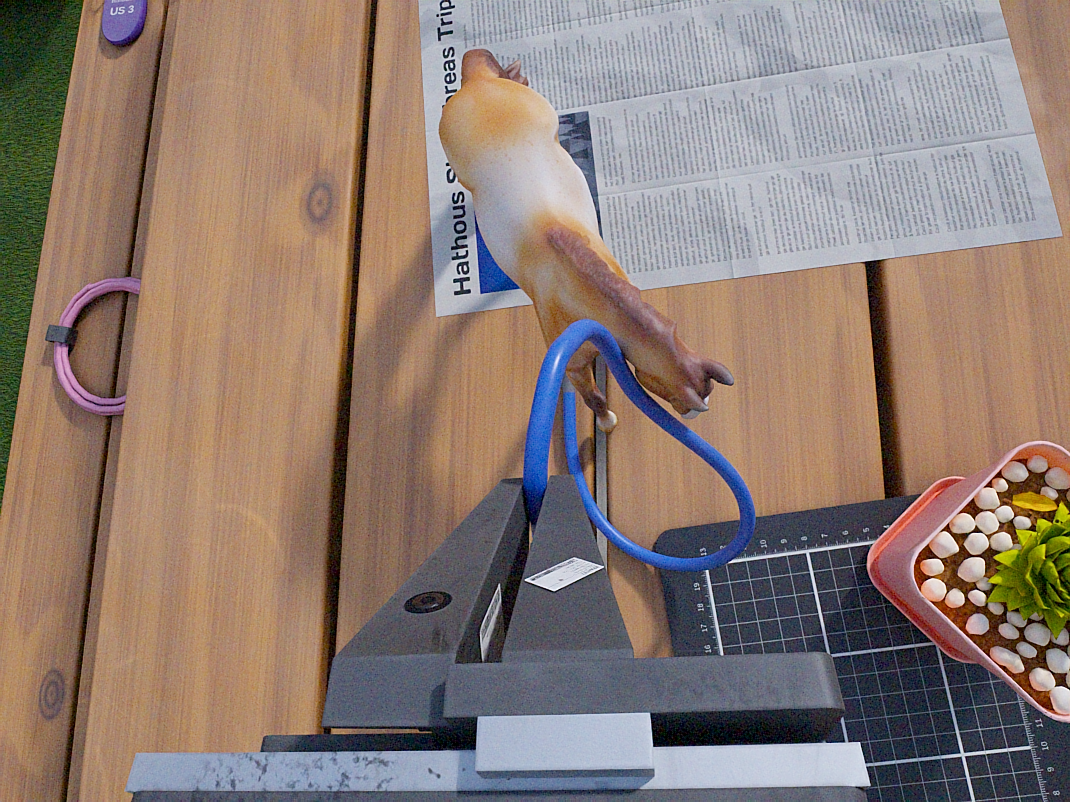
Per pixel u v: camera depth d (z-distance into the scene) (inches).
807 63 16.07
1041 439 13.77
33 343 32.00
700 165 16.00
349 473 15.89
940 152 15.19
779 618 13.81
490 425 15.59
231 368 16.87
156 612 15.96
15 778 28.08
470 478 15.43
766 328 15.05
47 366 31.64
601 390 44.92
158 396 17.04
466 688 3.81
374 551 15.44
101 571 29.25
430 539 15.30
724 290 15.36
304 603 15.46
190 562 16.07
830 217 15.29
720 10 16.68
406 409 15.97
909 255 14.86
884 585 13.57
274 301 17.04
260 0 18.92
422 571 5.42
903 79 15.64
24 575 29.78
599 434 44.39
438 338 16.18
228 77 18.58
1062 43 15.24
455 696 3.79
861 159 15.43
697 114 16.25
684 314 15.39
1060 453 10.67
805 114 15.84
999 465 10.69
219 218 17.76
